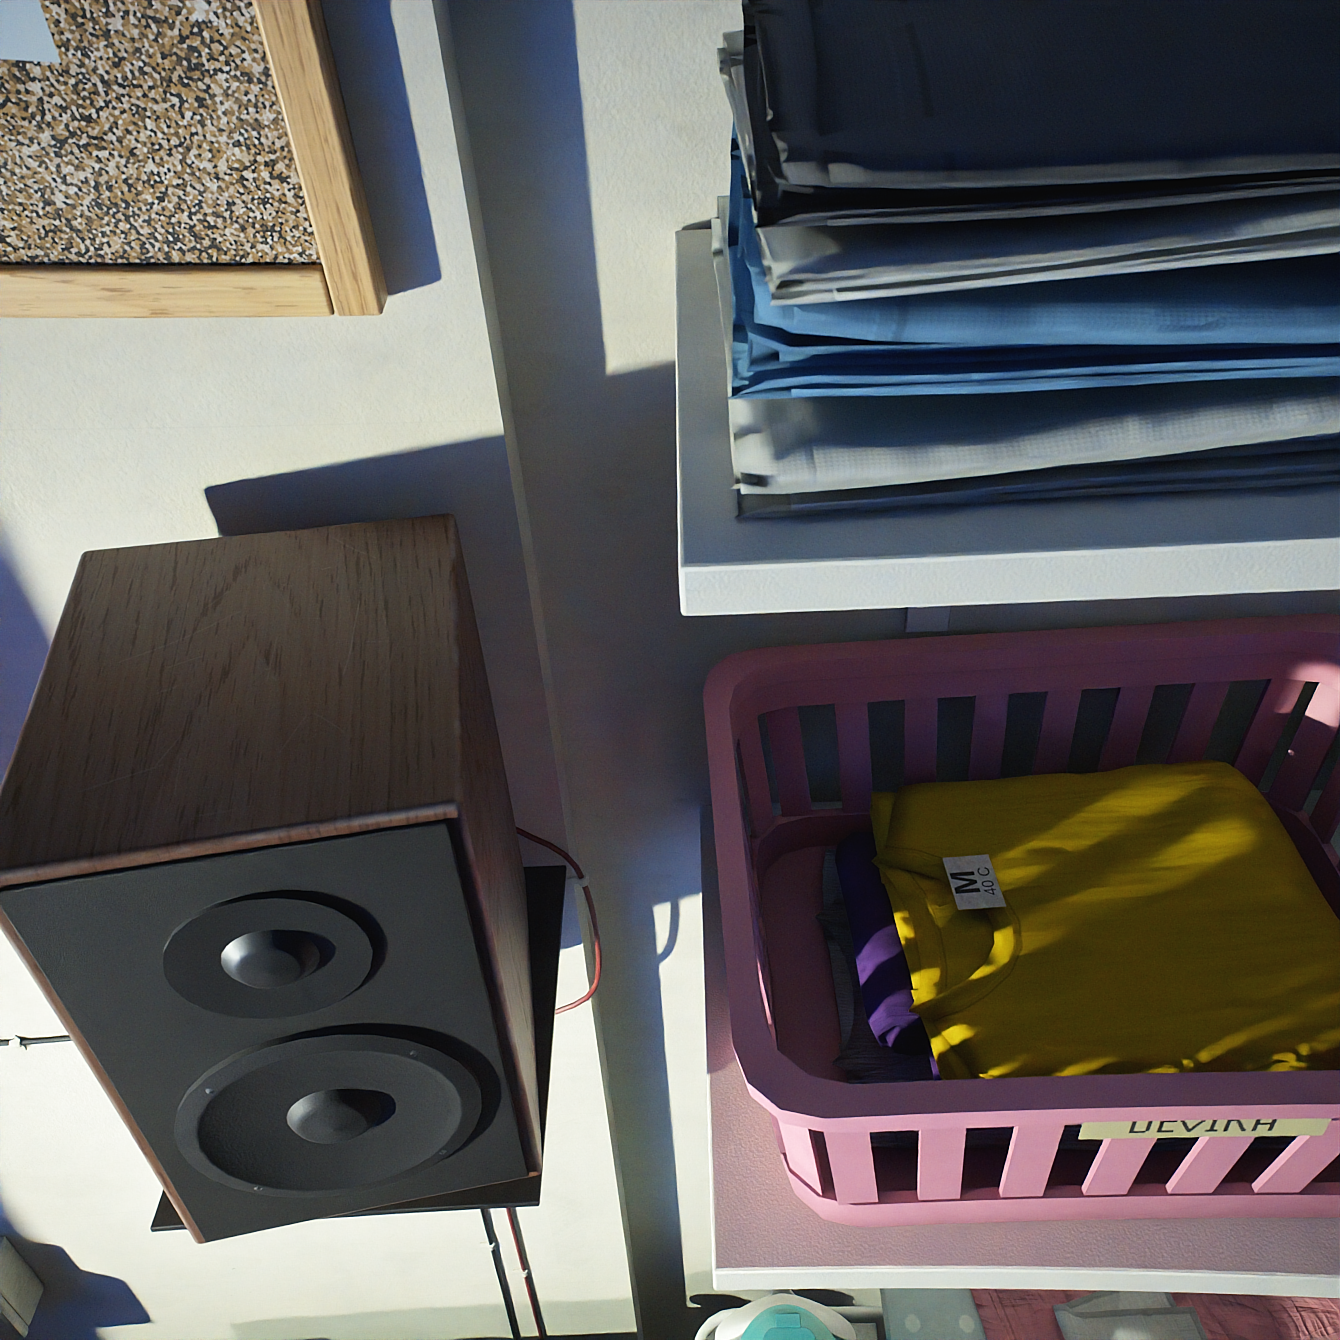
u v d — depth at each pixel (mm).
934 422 352
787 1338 920
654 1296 1165
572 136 481
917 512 358
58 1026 812
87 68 429
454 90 456
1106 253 305
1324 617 635
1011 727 692
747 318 352
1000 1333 986
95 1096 866
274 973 445
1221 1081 457
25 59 427
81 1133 896
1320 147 297
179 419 525
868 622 641
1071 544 344
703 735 694
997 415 353
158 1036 468
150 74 430
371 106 446
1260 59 349
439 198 466
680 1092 942
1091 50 364
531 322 530
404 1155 545
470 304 492
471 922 456
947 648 629
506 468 541
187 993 452
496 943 478
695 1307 1181
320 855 419
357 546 525
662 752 703
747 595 351
